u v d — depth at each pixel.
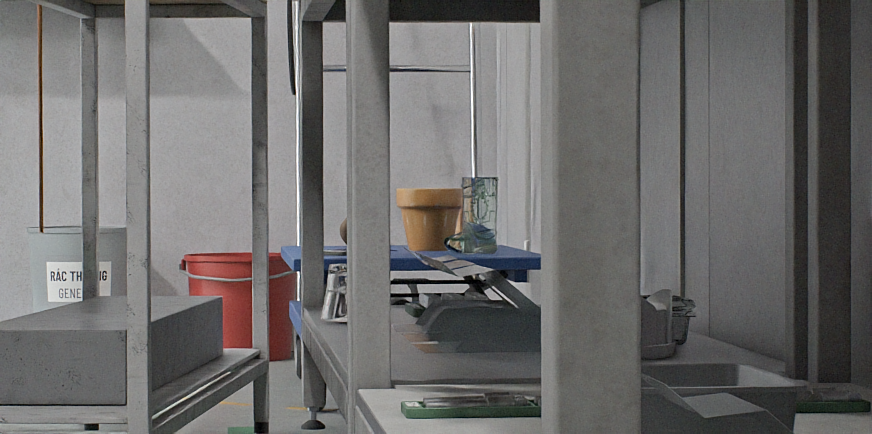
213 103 5.609
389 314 2.382
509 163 5.510
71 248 5.285
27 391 2.875
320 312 3.730
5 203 5.560
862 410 2.124
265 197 3.809
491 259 4.115
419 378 2.498
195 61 5.602
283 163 5.629
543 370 0.994
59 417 2.734
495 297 5.691
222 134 5.612
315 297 3.883
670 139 3.547
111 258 5.322
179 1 3.767
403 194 4.439
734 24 3.104
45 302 5.320
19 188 5.563
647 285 3.744
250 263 5.291
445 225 4.439
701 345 2.971
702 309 3.319
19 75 5.558
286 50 5.625
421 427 2.008
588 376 0.965
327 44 5.635
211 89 5.607
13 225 5.563
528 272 5.139
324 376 3.065
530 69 5.110
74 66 5.571
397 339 3.101
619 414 0.967
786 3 2.552
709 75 3.263
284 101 5.627
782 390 1.663
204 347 3.499
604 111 0.964
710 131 3.259
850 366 2.435
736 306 3.101
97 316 3.146
